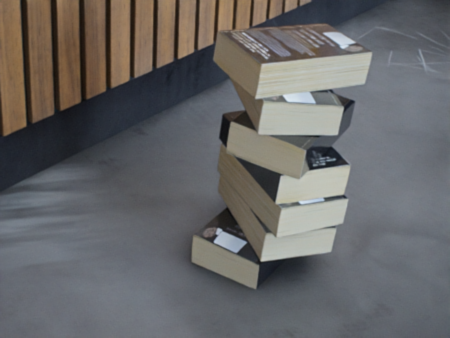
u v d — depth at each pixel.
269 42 1.138
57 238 1.310
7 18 1.284
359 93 1.821
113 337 1.126
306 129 1.136
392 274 1.279
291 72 1.107
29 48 1.343
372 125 1.696
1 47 1.294
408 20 2.227
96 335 1.127
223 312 1.183
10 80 1.332
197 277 1.247
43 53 1.369
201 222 1.370
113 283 1.224
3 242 1.292
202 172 1.503
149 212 1.386
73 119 1.496
